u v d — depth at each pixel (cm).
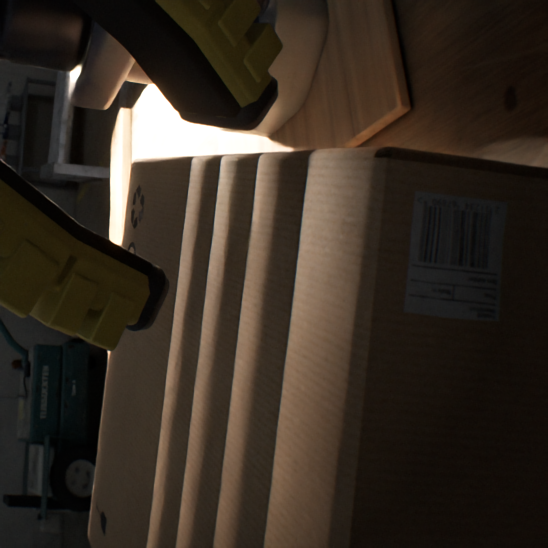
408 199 14.1
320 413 15.2
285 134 56.6
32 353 384.5
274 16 51.3
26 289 11.2
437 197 14.2
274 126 57.4
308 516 15.2
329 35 51.4
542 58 33.6
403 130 43.5
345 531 14.0
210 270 22.4
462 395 14.3
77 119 564.7
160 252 27.7
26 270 11.1
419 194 14.1
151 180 30.2
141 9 11.8
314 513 15.0
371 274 14.1
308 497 15.3
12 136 534.1
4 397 470.9
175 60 13.0
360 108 46.4
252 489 17.9
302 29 51.3
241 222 20.4
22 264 11.0
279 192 18.3
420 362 14.1
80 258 11.8
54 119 191.5
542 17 33.9
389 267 14.0
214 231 22.4
